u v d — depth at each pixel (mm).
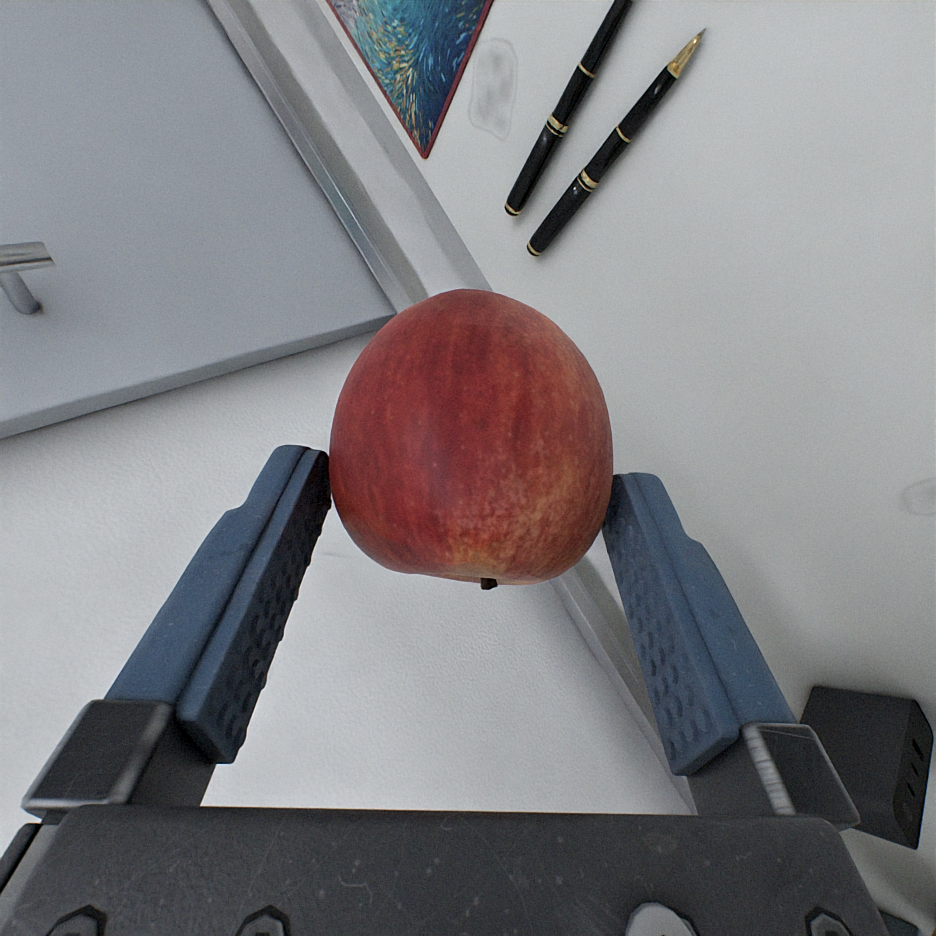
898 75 179
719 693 63
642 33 232
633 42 237
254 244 322
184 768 57
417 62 337
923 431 220
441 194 379
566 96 261
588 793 350
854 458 246
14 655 221
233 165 333
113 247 275
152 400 285
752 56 206
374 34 355
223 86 351
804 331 238
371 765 282
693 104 230
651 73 237
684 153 242
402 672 309
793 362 247
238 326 298
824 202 210
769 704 62
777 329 246
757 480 290
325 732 276
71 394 241
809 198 213
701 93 225
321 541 309
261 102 364
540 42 270
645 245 277
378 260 365
